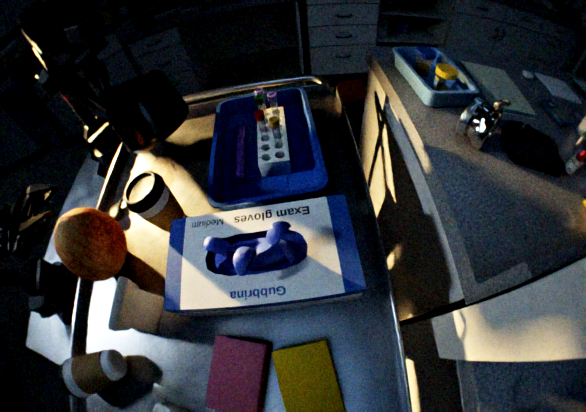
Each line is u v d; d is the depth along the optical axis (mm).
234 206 366
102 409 235
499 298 167
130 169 468
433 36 1678
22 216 286
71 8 1244
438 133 399
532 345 121
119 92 321
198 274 277
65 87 264
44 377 874
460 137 393
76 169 1758
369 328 295
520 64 549
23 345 963
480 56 556
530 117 416
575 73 1382
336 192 400
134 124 356
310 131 420
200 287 269
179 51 1484
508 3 1137
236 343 266
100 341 293
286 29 1951
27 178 1842
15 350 933
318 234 293
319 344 261
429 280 414
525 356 126
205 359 285
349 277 265
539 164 334
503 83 479
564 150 369
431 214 391
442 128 405
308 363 251
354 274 266
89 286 340
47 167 1862
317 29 1492
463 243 300
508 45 1489
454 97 409
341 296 274
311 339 294
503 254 284
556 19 1118
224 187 414
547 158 342
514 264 274
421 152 399
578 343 81
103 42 297
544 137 371
